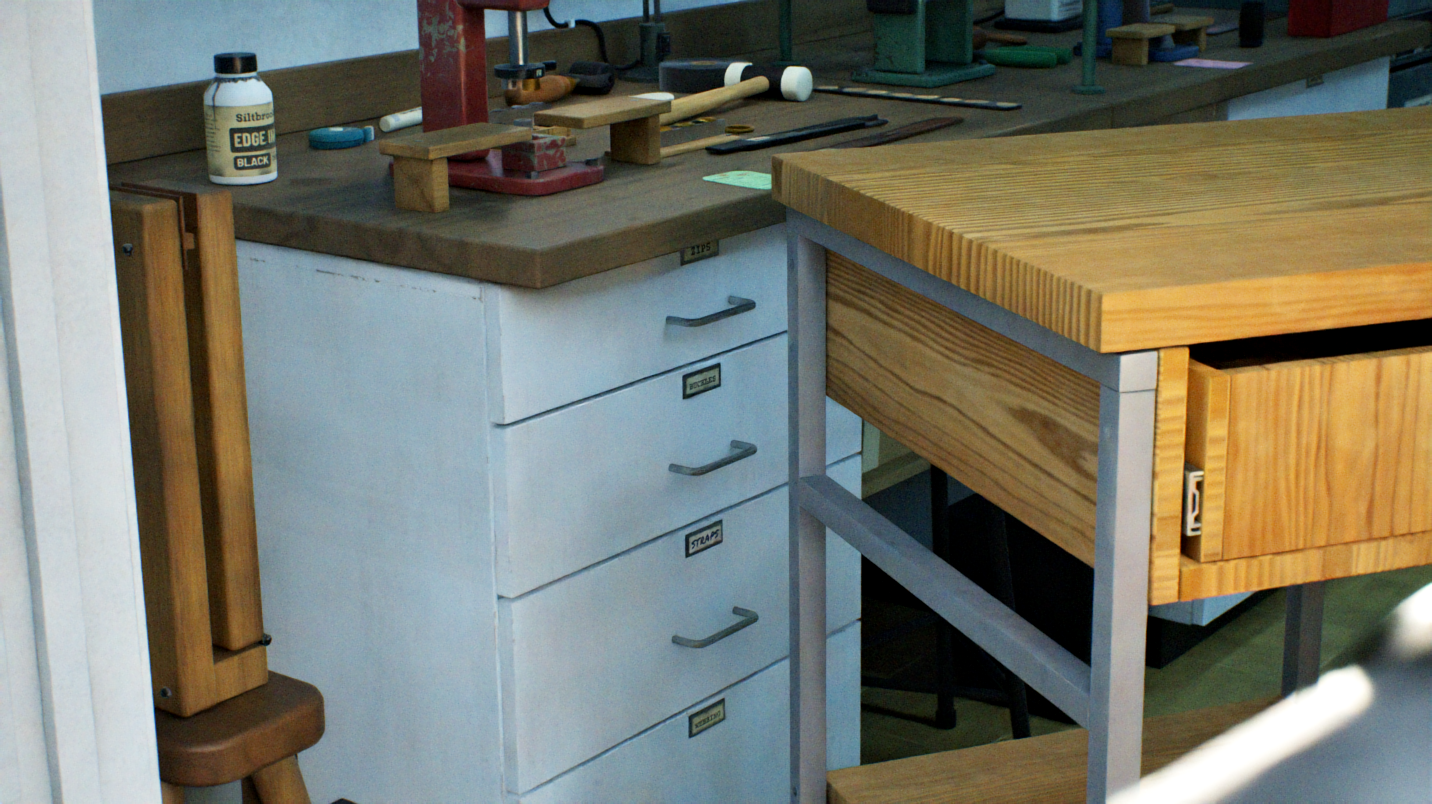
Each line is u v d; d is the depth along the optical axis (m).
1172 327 1.255
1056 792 1.794
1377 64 3.373
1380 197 1.488
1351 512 1.324
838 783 1.816
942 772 1.833
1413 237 1.364
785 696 2.373
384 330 2.020
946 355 1.520
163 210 1.699
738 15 3.077
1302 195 1.498
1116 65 2.936
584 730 2.113
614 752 2.155
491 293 1.932
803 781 1.808
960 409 1.508
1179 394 1.266
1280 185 1.534
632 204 2.058
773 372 2.264
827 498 1.688
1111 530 1.279
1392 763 0.176
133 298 1.715
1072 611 3.011
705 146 2.348
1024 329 1.353
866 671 3.264
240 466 1.799
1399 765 0.176
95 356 1.373
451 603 2.048
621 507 2.104
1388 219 1.418
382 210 2.046
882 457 3.151
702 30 3.021
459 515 2.015
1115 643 1.295
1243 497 1.296
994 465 1.468
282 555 2.179
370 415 2.057
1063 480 1.380
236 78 2.158
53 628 1.365
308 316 2.078
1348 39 3.170
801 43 3.205
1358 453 1.315
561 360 2.004
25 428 1.327
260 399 2.146
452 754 2.093
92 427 1.379
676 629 2.202
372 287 2.017
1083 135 1.747
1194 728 1.908
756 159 2.281
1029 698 3.098
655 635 2.177
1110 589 1.288
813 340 1.713
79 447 1.374
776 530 2.312
